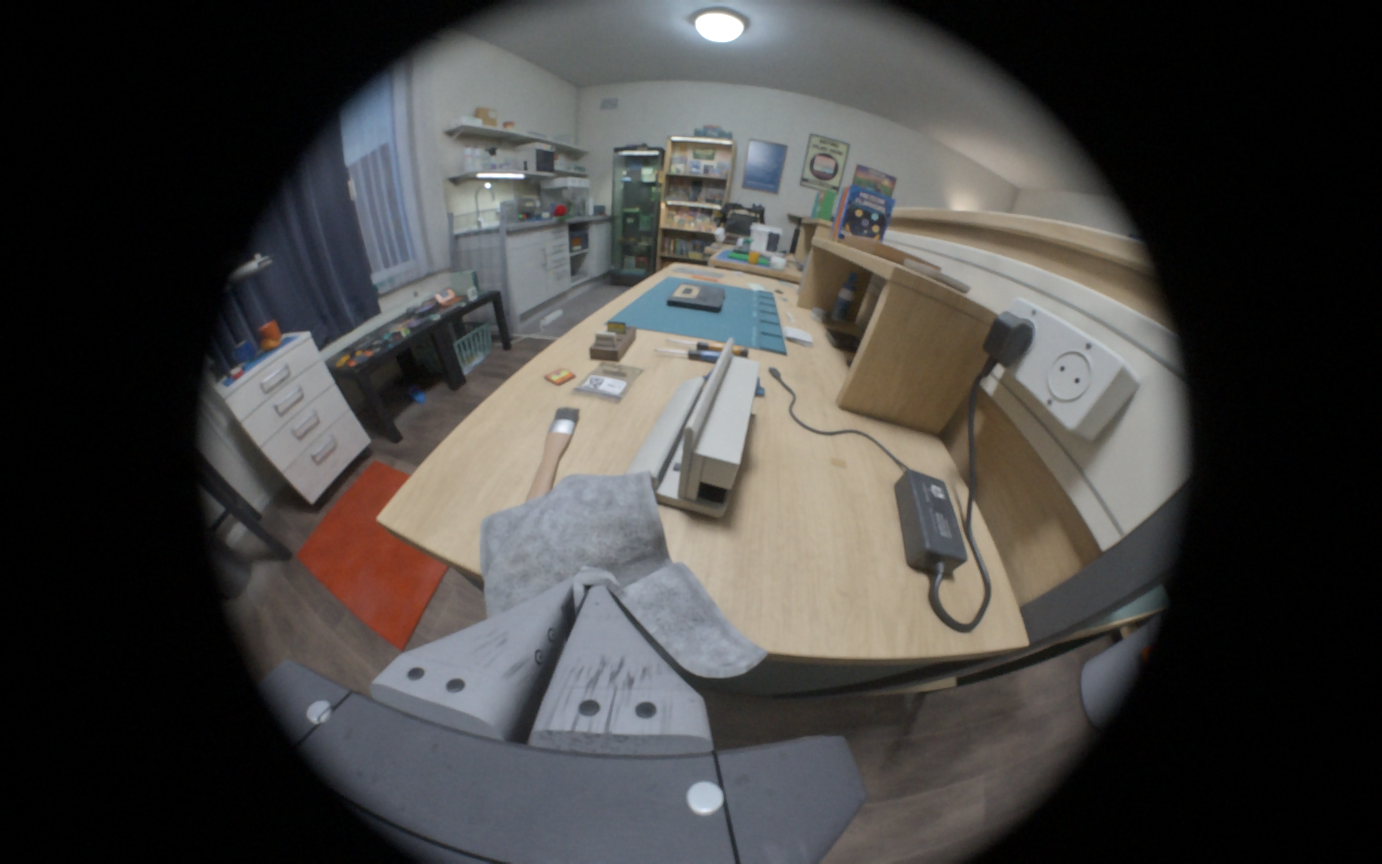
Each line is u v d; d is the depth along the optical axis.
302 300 0.691
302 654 0.399
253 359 0.433
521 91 1.314
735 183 2.574
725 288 0.709
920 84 0.920
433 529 0.171
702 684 0.574
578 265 2.917
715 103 1.943
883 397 0.320
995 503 0.237
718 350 0.403
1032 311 0.160
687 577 0.160
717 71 1.540
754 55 1.197
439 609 0.692
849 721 0.607
